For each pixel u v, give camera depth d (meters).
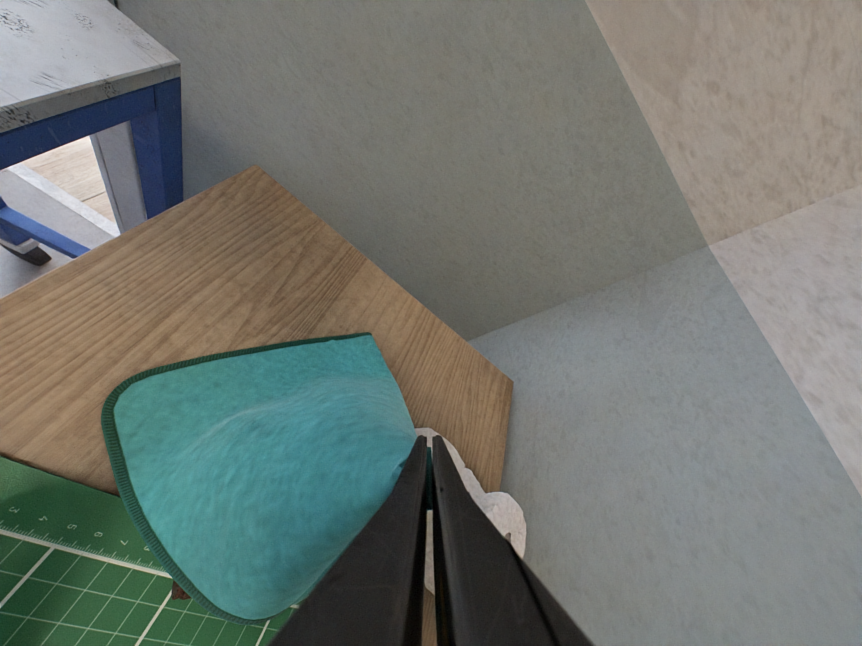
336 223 0.416
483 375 0.321
